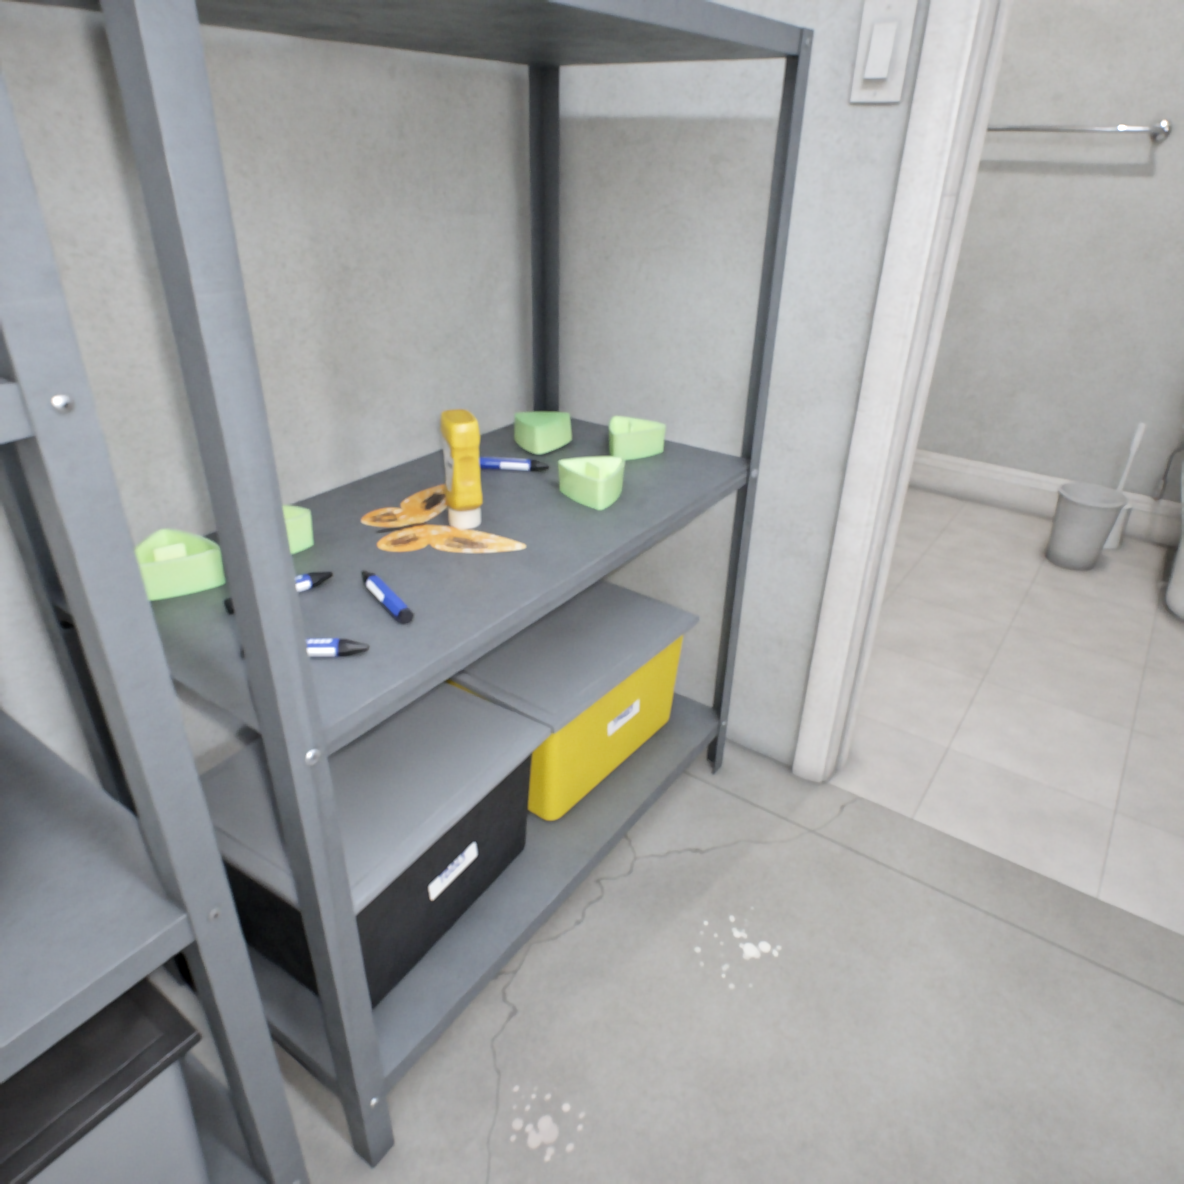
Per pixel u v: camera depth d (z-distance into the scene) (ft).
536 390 4.943
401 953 3.390
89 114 2.726
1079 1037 3.761
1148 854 4.744
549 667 4.240
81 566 1.624
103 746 3.329
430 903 3.463
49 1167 2.140
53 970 1.964
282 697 2.136
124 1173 2.372
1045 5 7.452
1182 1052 3.708
